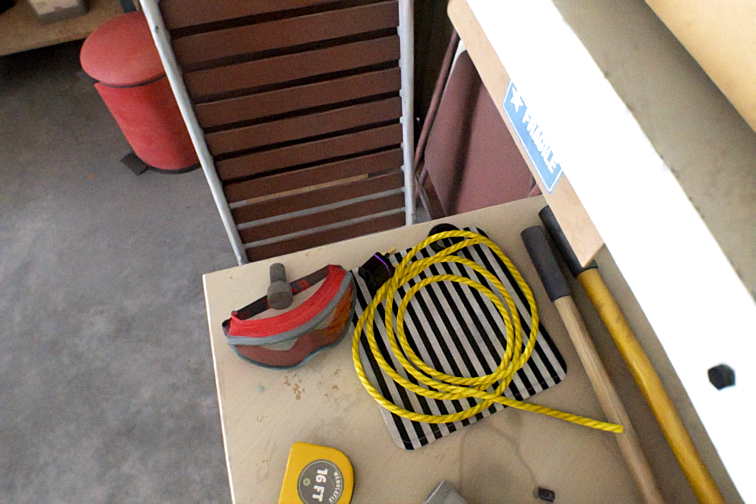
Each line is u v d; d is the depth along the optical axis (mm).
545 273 647
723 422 222
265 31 873
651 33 267
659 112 239
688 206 216
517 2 312
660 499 520
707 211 213
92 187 1656
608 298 627
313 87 963
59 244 1551
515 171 983
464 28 433
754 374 199
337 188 1138
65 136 1758
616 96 245
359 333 616
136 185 1663
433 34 1419
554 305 652
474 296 650
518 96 368
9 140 1747
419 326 629
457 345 618
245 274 665
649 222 243
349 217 1206
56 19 1667
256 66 908
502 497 543
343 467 518
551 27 283
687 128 235
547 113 309
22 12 1700
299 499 503
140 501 1214
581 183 291
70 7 1652
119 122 1509
